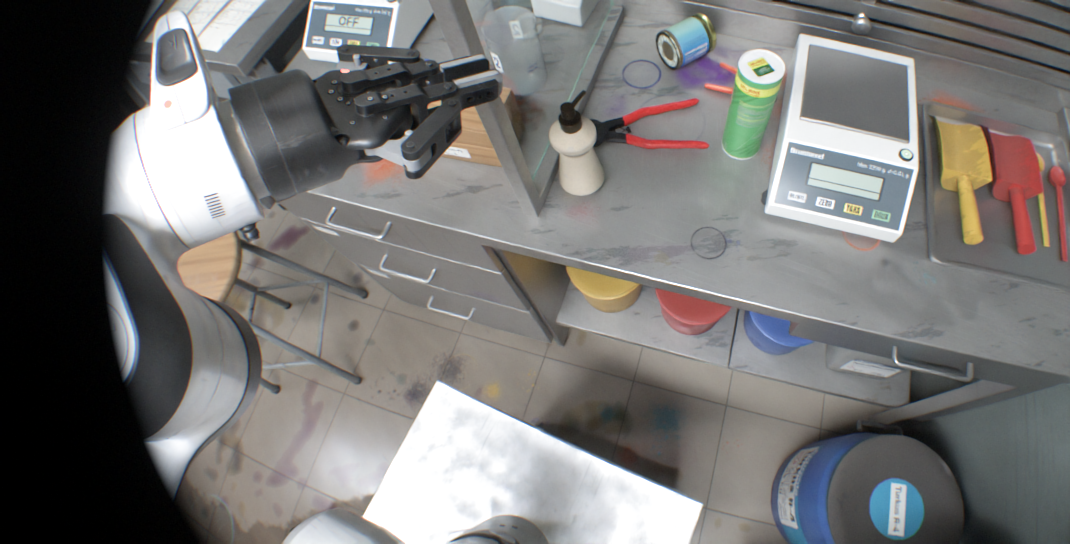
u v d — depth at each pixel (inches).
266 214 69.66
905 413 48.37
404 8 34.04
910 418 47.20
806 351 53.66
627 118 32.56
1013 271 28.12
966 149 31.69
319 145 10.56
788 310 27.01
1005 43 31.08
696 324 47.82
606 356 60.74
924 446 38.17
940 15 32.58
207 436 10.75
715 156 31.91
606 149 32.07
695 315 47.13
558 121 26.65
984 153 30.07
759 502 53.12
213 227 9.54
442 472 27.81
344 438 55.25
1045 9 27.98
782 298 27.34
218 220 9.51
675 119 33.34
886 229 27.57
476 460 28.21
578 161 27.45
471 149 30.04
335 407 56.92
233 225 9.99
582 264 28.60
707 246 28.81
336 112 11.45
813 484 40.07
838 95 29.11
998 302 27.30
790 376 52.36
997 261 28.43
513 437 28.89
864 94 29.20
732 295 27.39
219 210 9.36
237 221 9.96
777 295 27.42
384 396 57.81
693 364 60.41
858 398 51.27
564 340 61.32
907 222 29.76
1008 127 32.64
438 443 28.59
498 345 61.19
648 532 26.59
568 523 26.73
